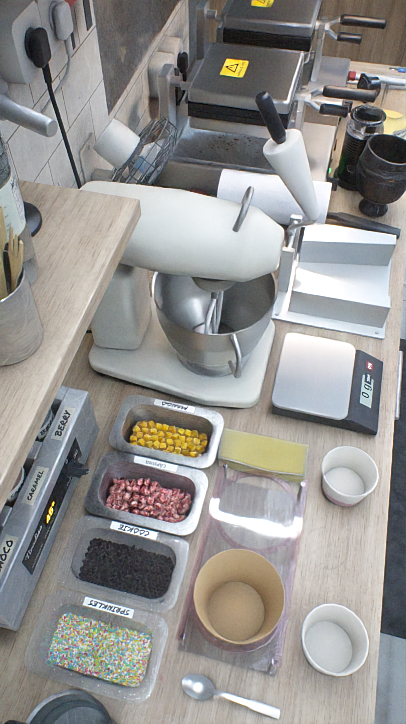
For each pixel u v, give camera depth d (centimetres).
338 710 78.6
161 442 98.9
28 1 79.1
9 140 88.2
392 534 183.8
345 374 105.5
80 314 59.5
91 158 118.0
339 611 81.8
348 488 97.0
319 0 147.4
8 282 56.1
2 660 82.5
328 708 78.7
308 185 106.0
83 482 98.4
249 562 83.4
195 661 82.2
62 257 64.4
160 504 91.6
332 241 123.0
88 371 111.8
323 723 77.7
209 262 85.3
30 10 78.8
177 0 154.0
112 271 65.6
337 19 145.8
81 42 105.0
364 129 131.1
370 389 105.9
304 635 82.5
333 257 126.4
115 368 108.1
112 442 95.4
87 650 80.1
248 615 84.9
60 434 88.9
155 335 112.5
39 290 61.5
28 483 84.3
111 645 80.0
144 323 109.3
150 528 87.3
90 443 99.8
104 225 67.4
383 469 99.3
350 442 102.4
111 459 93.8
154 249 85.6
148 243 85.4
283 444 99.9
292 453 98.9
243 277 86.8
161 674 81.3
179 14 158.6
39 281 62.2
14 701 79.5
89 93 112.5
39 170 99.1
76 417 90.8
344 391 103.3
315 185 125.3
